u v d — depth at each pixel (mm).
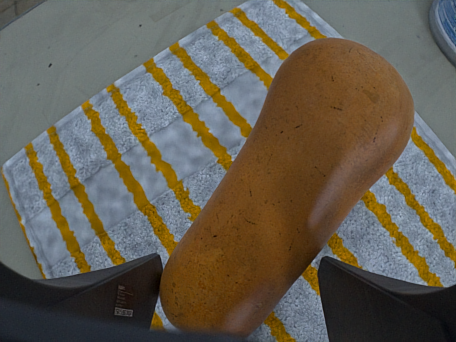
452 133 210
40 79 258
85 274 89
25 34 278
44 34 274
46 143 233
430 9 239
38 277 207
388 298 72
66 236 210
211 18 257
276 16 247
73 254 206
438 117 215
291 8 248
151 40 256
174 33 256
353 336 93
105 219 211
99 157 225
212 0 263
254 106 225
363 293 88
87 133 231
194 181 213
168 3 267
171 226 206
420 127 210
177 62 242
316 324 181
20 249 215
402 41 236
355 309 93
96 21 270
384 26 242
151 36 257
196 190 212
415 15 244
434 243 186
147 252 203
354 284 96
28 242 211
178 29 257
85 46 262
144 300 118
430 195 195
